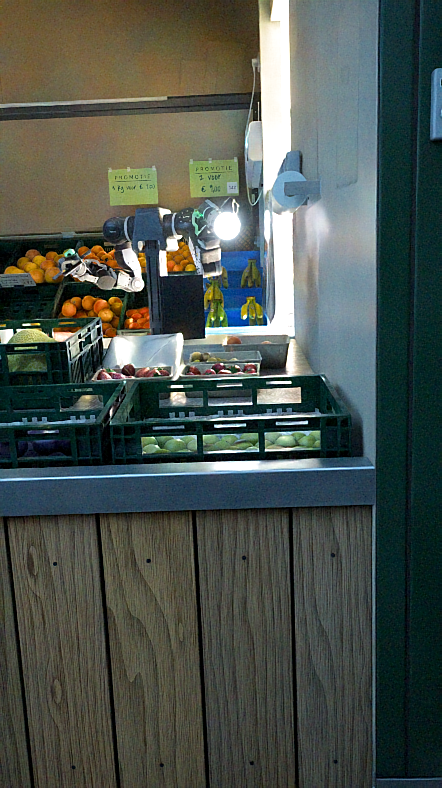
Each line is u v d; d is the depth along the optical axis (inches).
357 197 40.98
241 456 42.23
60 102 143.09
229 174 153.17
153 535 40.48
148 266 98.44
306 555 40.52
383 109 34.94
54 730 43.17
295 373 68.08
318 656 41.81
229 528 40.29
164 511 40.16
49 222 163.17
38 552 40.81
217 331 124.26
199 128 148.01
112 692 43.38
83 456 42.29
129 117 146.40
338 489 39.10
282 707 42.55
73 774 43.76
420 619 40.47
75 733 43.18
